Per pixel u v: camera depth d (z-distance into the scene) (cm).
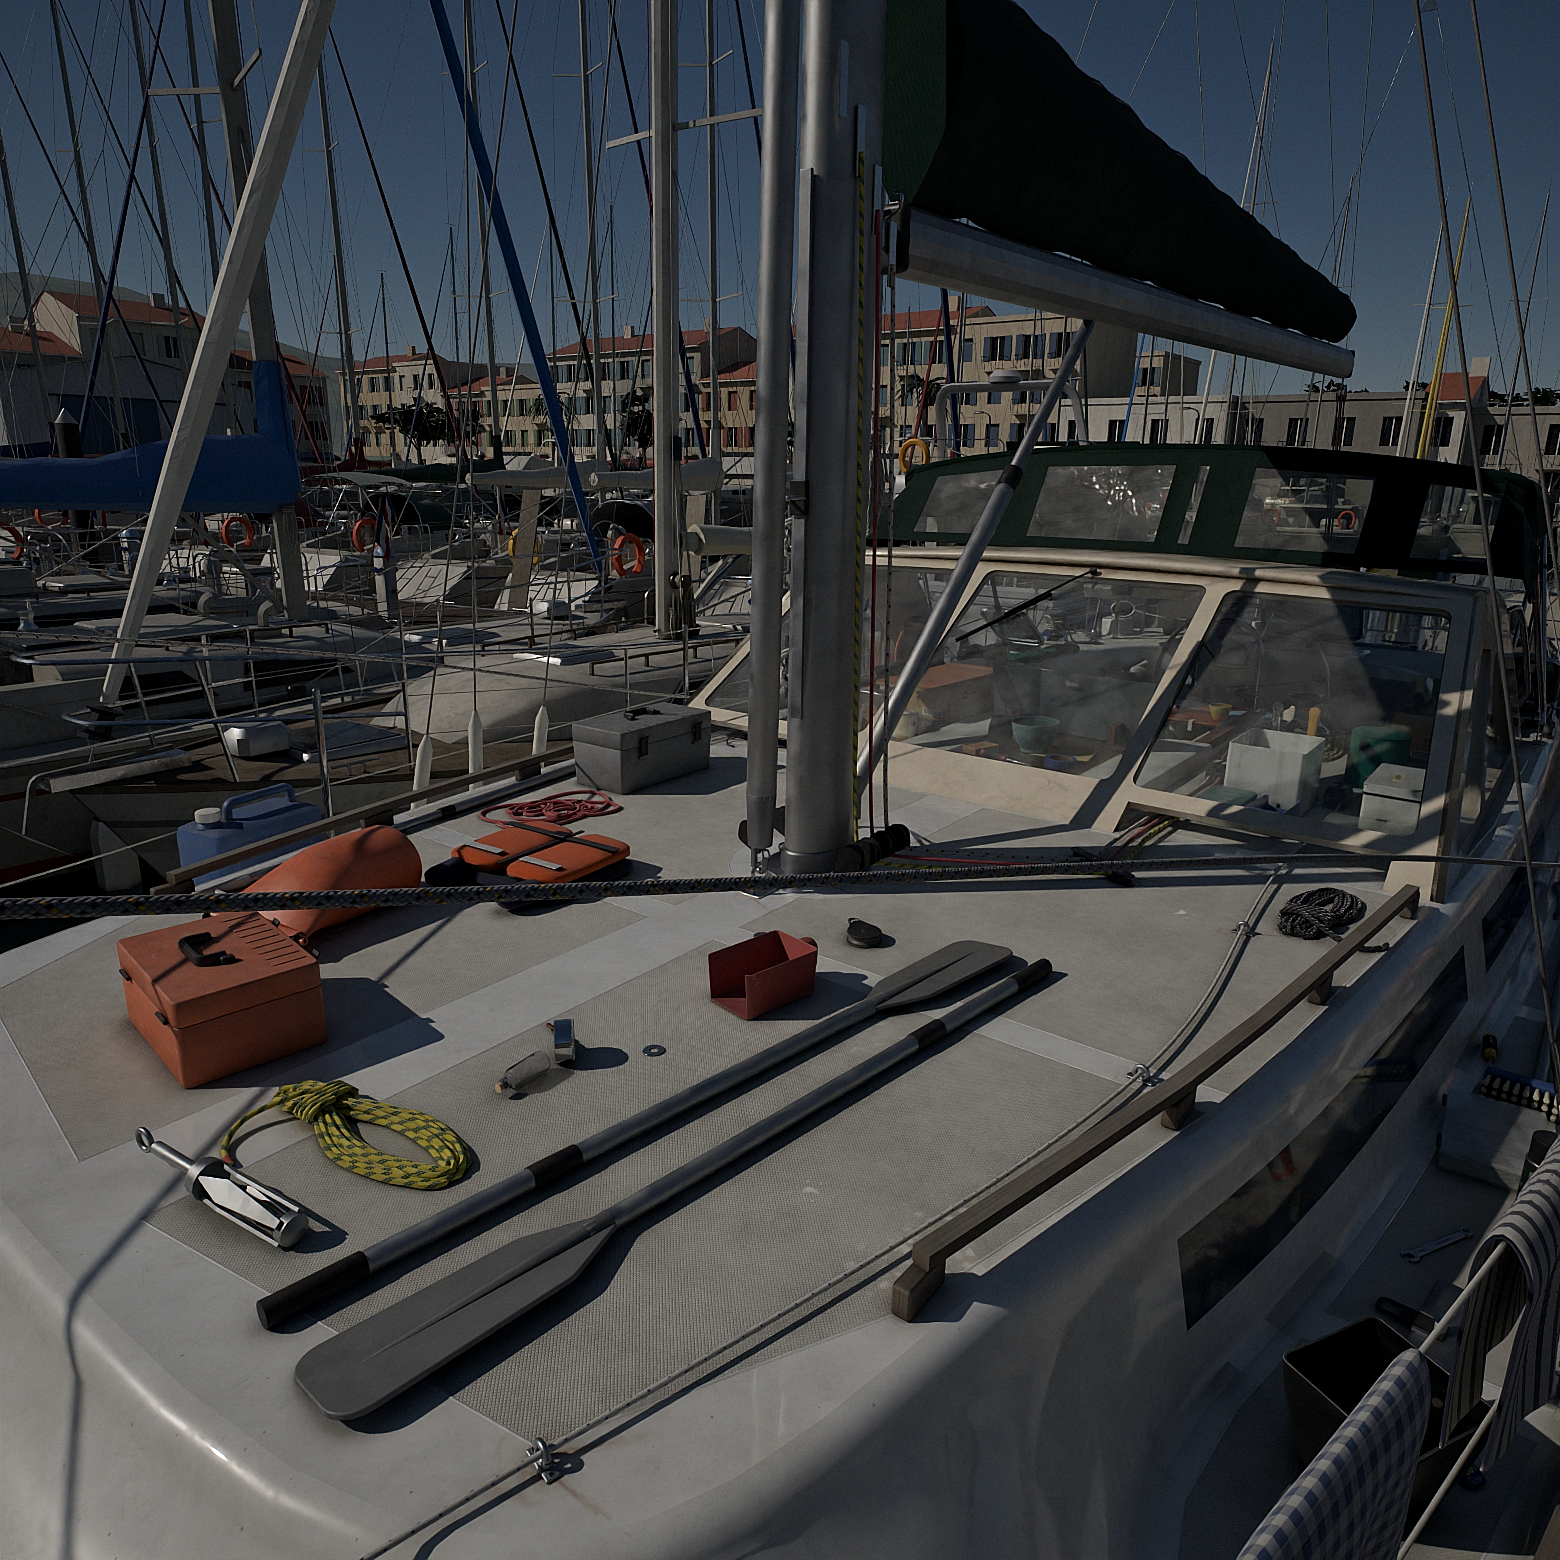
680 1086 178.9
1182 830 313.7
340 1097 169.7
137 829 500.0
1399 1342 150.7
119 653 487.1
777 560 239.8
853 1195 152.7
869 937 231.5
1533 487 364.3
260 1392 118.6
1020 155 277.3
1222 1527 140.4
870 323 246.1
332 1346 123.5
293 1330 127.1
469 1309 127.9
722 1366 123.1
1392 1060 556.4
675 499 758.4
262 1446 112.1
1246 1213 438.4
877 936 232.4
